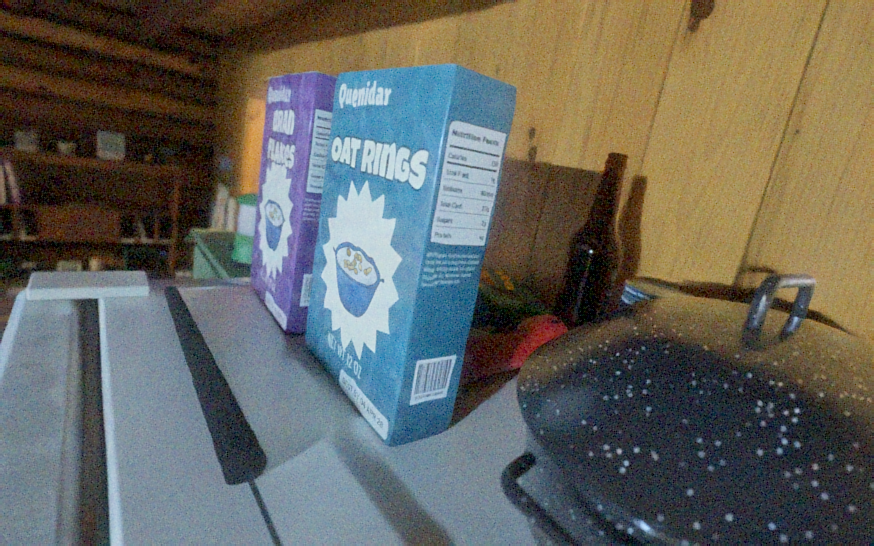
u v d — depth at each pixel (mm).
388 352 347
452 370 365
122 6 2619
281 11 2046
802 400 222
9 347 394
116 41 2755
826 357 264
